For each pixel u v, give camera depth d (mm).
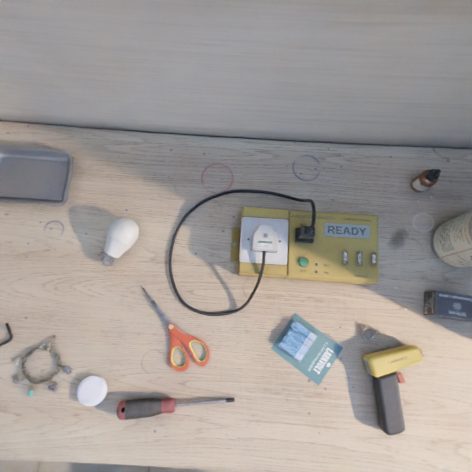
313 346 804
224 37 593
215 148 889
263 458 766
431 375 796
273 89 711
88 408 783
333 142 897
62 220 857
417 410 783
